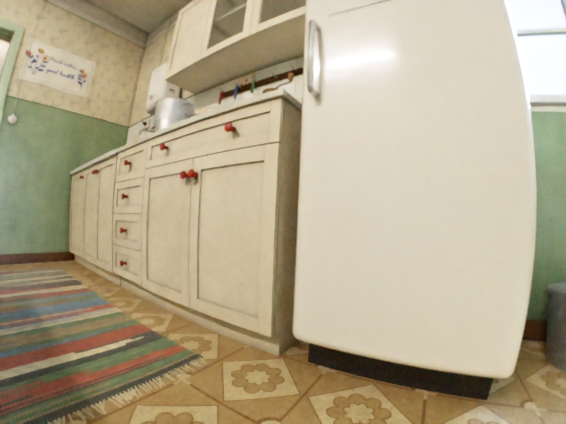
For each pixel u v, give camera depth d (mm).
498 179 432
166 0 1929
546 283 754
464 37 445
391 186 549
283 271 787
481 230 451
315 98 644
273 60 1367
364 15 565
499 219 432
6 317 689
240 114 811
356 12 576
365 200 580
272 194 740
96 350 650
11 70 1312
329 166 625
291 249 824
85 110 1965
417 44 502
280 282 775
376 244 566
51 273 1426
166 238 1030
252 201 788
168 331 890
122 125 2340
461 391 525
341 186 610
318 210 640
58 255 1858
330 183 624
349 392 593
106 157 1388
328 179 627
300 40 1171
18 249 1547
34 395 387
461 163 470
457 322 470
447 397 531
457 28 450
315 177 644
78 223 1778
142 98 2289
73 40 1704
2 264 1426
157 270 1071
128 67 2274
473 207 460
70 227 1912
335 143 617
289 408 528
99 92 2054
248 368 700
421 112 509
